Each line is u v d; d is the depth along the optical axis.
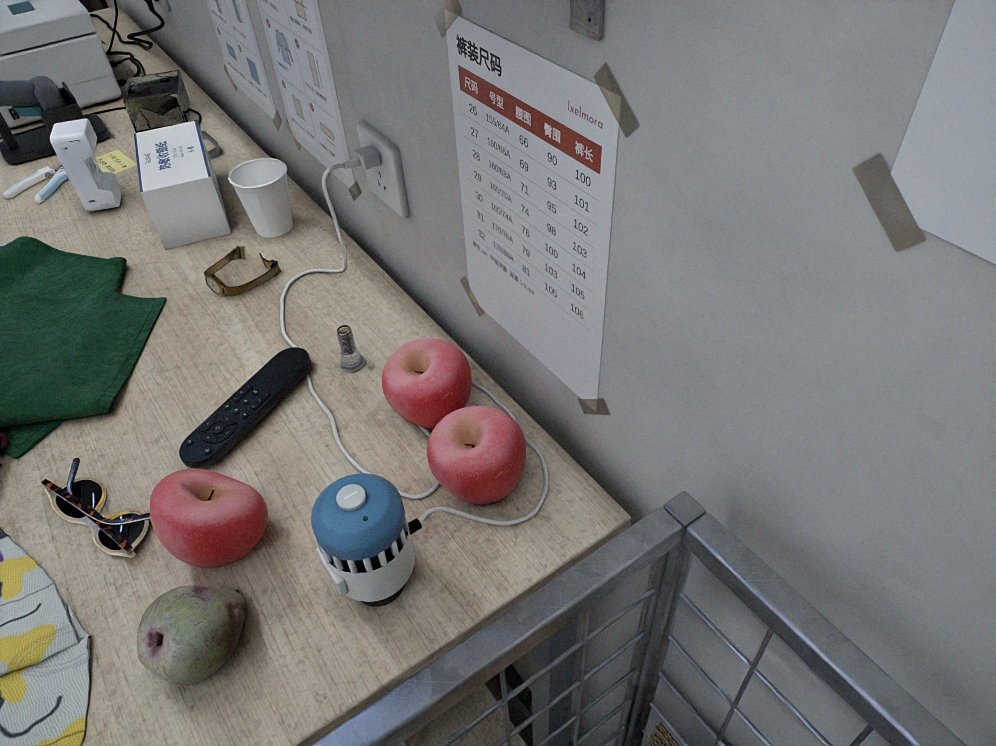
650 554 0.474
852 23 0.317
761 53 0.361
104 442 0.755
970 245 0.316
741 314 0.454
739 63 0.374
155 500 0.595
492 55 0.555
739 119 0.390
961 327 0.337
